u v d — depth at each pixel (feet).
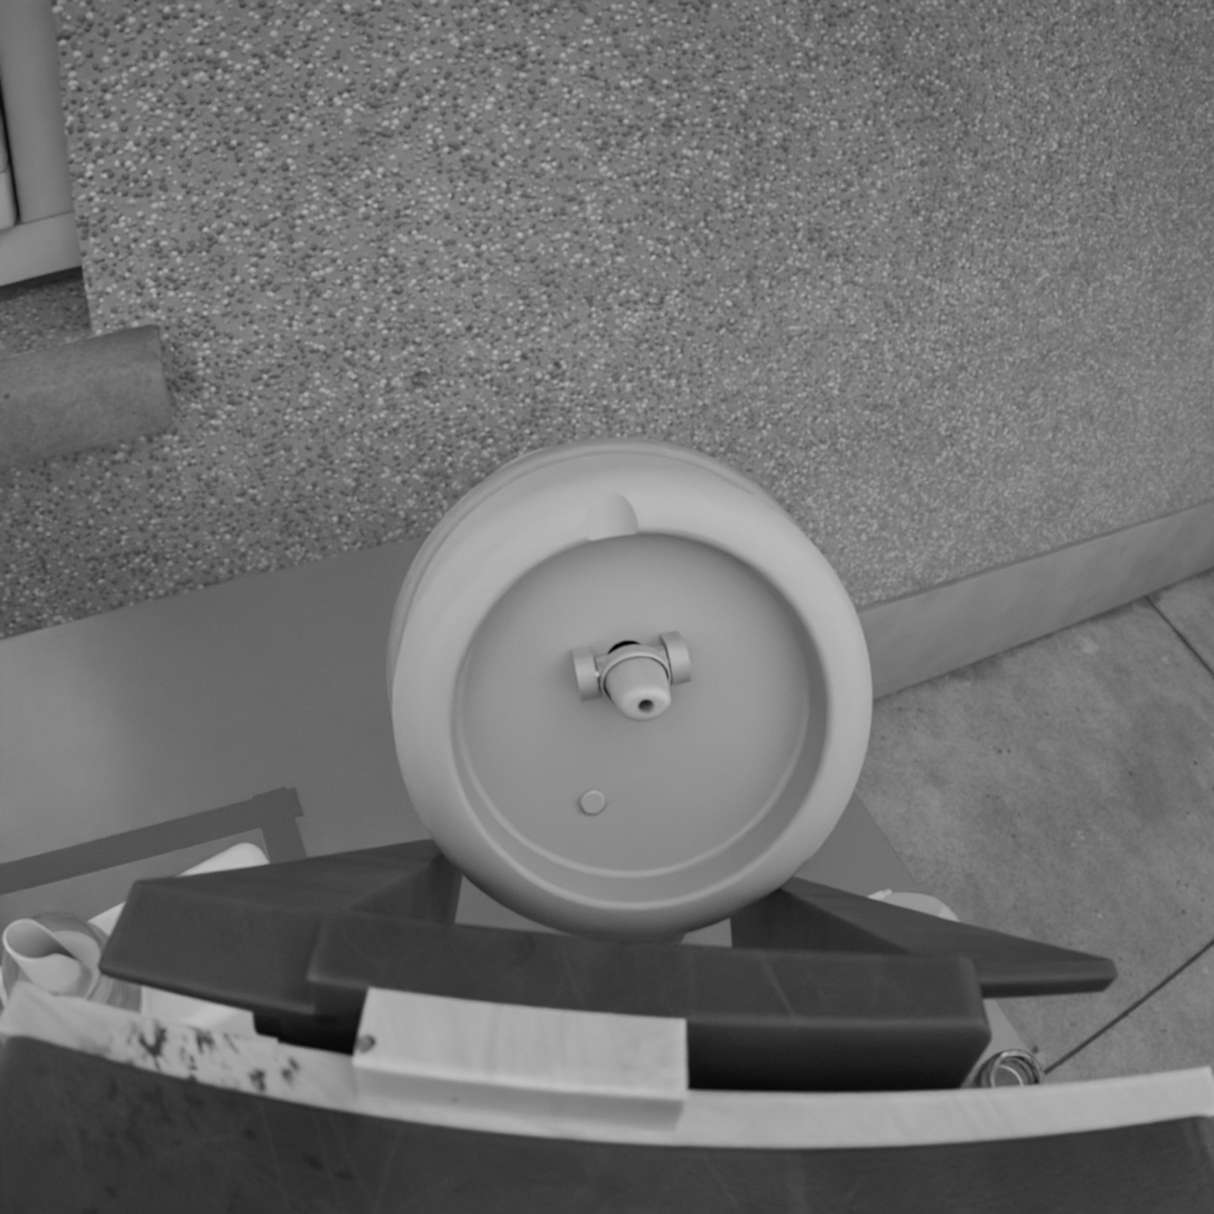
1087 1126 0.212
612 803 0.459
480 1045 0.206
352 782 2.131
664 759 0.458
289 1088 0.204
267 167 2.358
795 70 2.850
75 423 2.382
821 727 0.441
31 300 2.535
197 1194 0.174
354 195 2.545
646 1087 0.201
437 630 0.408
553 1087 0.199
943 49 2.997
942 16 2.887
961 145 3.366
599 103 2.670
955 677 6.592
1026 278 4.094
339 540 3.436
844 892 0.453
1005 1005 4.930
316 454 3.127
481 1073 0.200
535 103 2.584
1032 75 3.233
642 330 3.387
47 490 2.693
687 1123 0.211
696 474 0.427
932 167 3.392
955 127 3.288
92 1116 0.183
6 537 2.719
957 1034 0.224
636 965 0.230
